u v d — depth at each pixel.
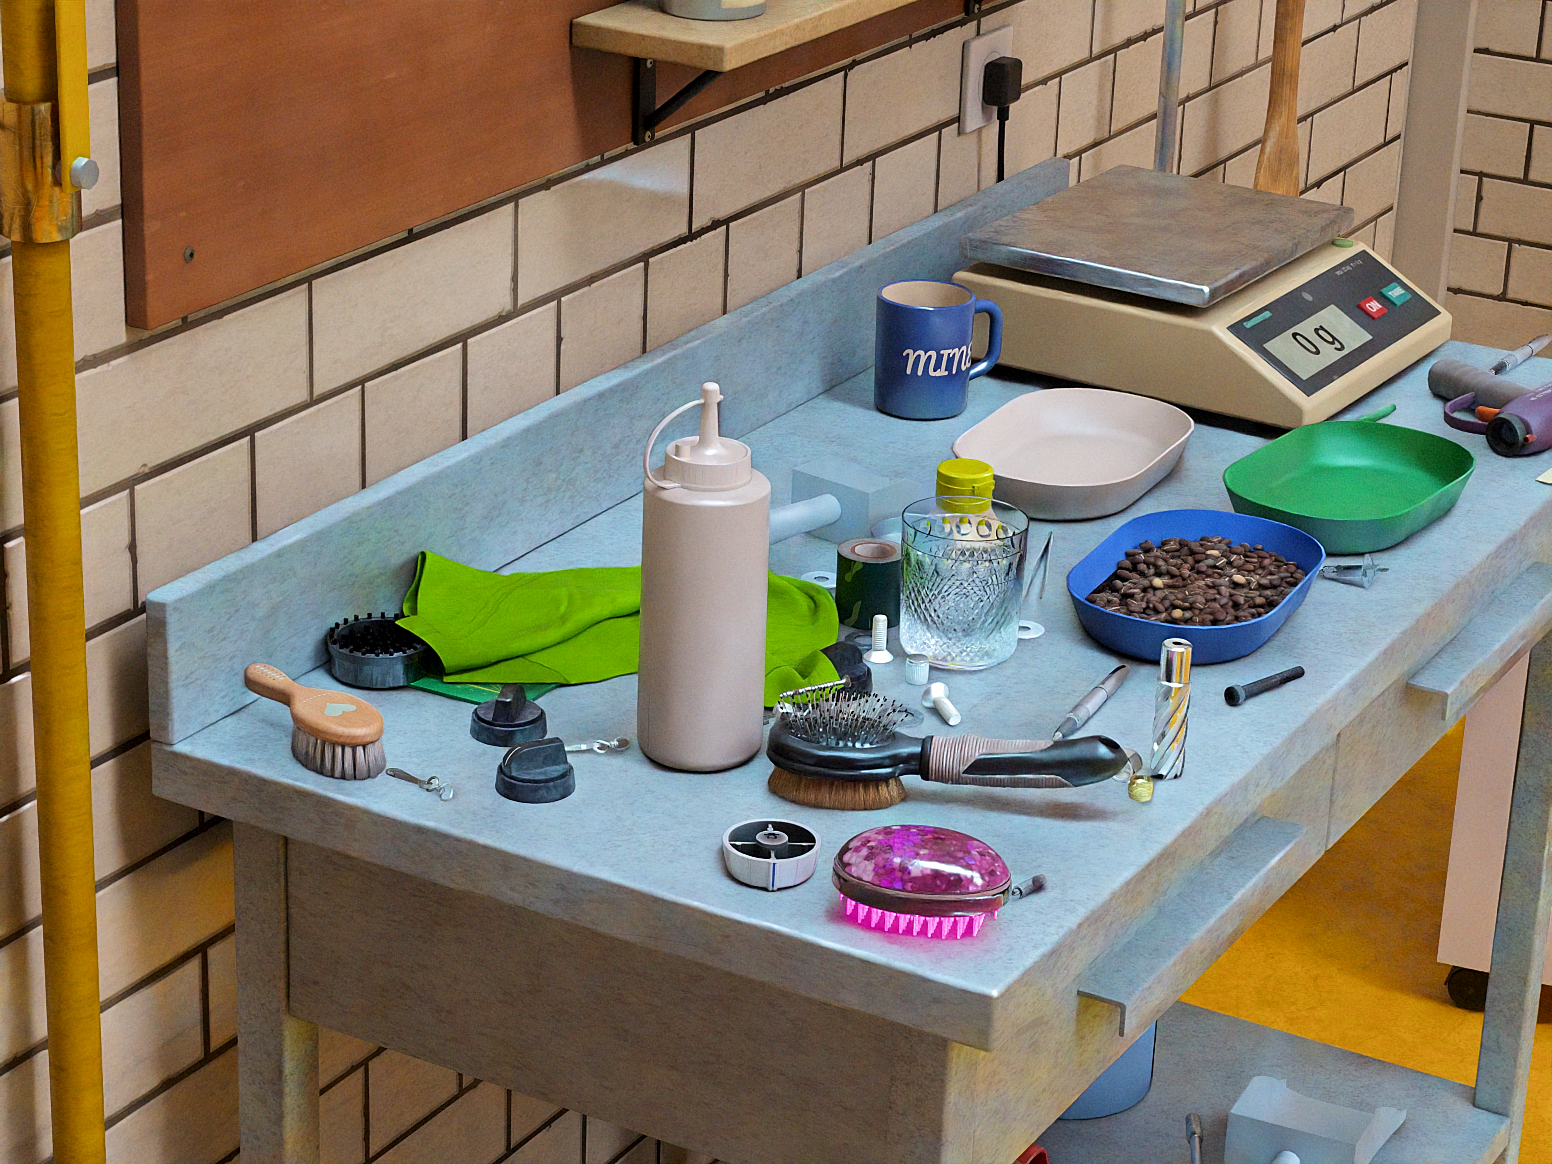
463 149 2.435
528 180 2.516
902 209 3.089
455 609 2.426
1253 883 2.352
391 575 2.410
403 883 2.219
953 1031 1.996
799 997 2.089
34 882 2.227
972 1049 2.066
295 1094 2.335
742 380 2.788
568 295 2.634
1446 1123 3.237
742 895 2.073
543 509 2.566
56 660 2.101
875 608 2.445
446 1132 2.746
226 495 2.315
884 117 3.021
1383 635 2.478
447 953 2.219
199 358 2.258
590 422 2.598
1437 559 2.618
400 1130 2.684
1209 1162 3.159
